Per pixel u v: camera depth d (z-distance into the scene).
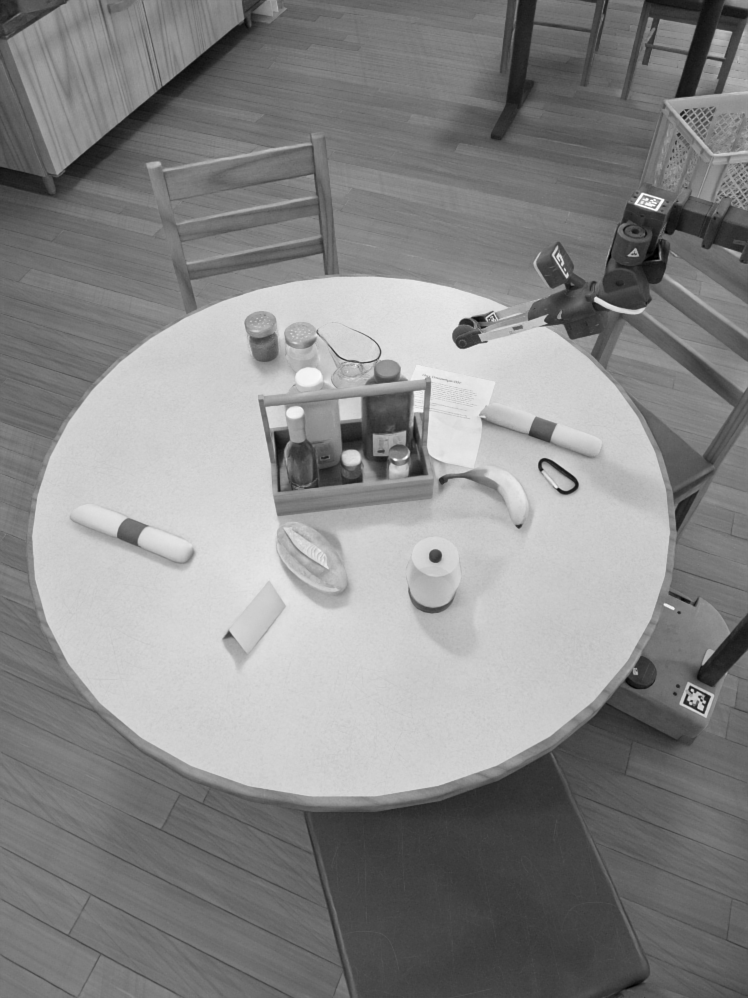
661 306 2.608
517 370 1.365
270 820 1.630
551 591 1.096
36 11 2.553
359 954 1.079
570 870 1.141
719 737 1.721
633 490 1.202
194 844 1.603
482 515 1.178
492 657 1.037
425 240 2.849
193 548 1.149
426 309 1.467
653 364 2.440
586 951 1.080
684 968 1.453
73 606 1.093
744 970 1.448
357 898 1.123
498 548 1.141
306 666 1.033
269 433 1.118
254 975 1.458
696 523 2.071
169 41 3.264
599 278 2.703
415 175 3.116
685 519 1.818
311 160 1.702
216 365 1.384
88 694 1.013
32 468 2.221
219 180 1.672
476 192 3.036
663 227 0.957
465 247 2.820
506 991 1.053
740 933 1.487
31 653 1.870
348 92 3.549
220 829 1.620
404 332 1.429
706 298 2.631
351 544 1.149
